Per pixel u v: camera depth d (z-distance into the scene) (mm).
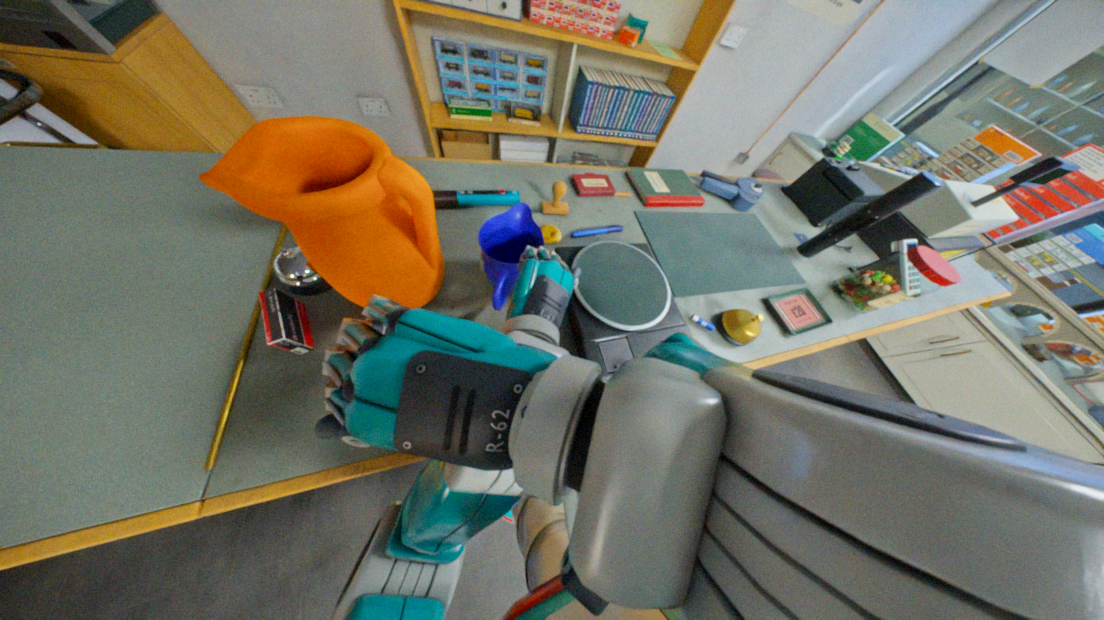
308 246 223
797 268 647
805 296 591
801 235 730
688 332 419
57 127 644
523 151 1577
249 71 1087
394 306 87
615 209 592
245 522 817
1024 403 1285
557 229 493
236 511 824
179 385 274
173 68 903
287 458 267
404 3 886
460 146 1456
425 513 130
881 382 1782
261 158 207
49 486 220
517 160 1624
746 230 669
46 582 675
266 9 948
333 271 244
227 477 250
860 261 741
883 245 765
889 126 1957
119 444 243
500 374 69
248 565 775
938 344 1536
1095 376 1165
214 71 1056
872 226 782
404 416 68
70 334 273
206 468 246
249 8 936
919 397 1637
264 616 736
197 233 357
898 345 1699
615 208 593
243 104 1181
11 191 327
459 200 467
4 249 296
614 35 1223
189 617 704
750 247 636
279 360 307
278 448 269
